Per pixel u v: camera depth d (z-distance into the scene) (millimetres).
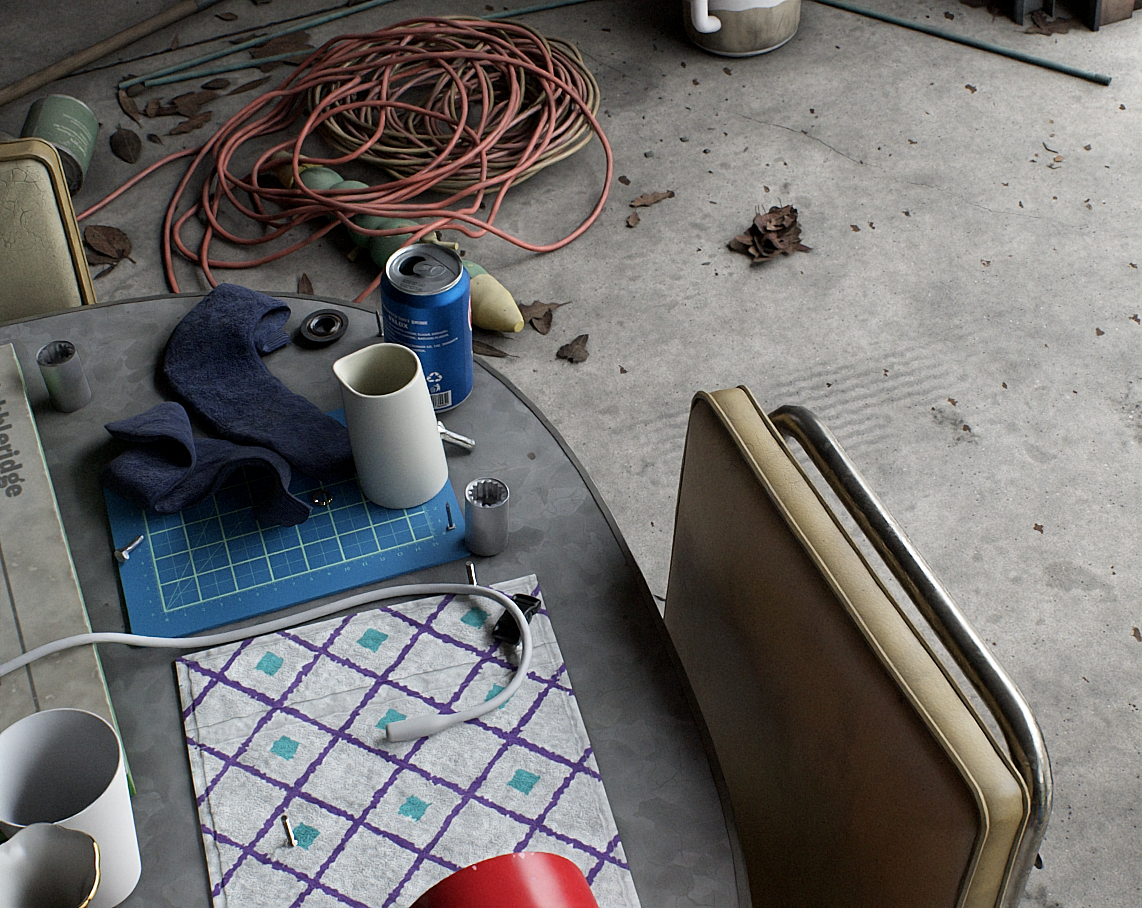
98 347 1661
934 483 2526
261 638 1434
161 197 3038
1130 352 2657
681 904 1264
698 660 1504
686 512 1475
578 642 1413
